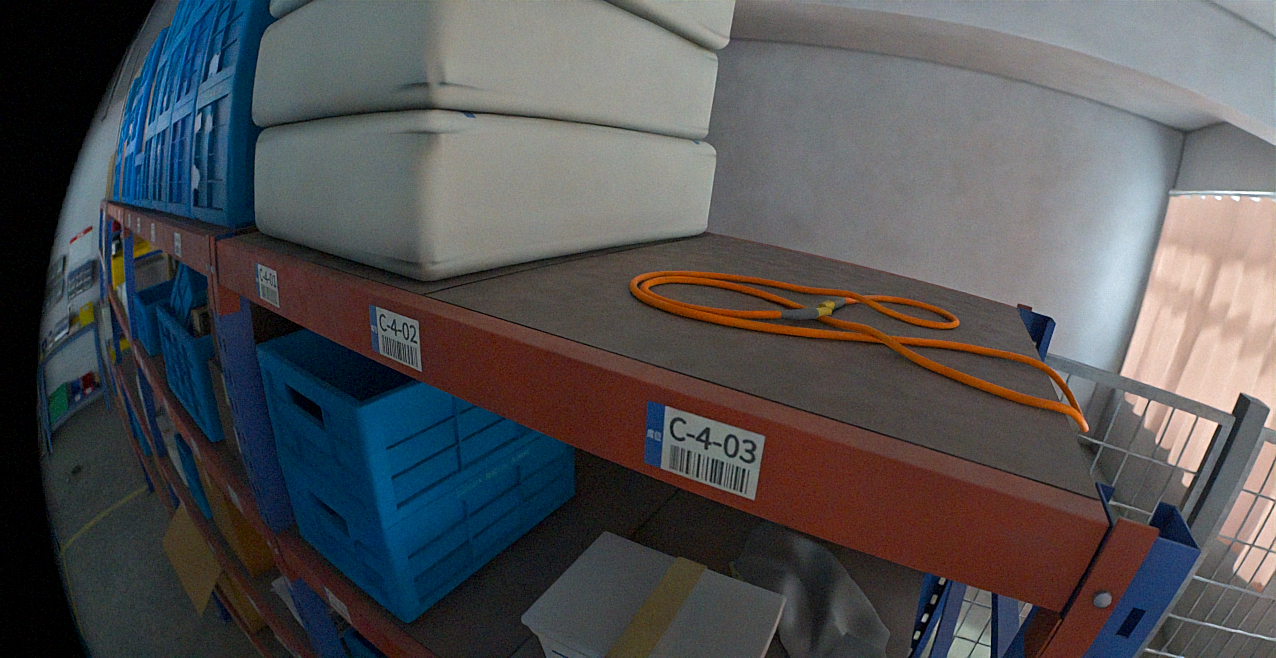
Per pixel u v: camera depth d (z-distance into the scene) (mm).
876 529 280
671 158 681
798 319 452
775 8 2344
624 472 1071
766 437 285
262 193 480
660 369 320
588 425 328
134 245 1648
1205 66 1617
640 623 583
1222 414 727
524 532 838
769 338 406
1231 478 734
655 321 402
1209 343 2810
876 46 4407
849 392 334
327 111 402
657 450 314
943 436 296
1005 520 252
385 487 547
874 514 277
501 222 459
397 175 368
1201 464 775
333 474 582
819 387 333
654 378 307
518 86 430
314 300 414
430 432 609
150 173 783
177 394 901
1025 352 509
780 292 554
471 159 403
